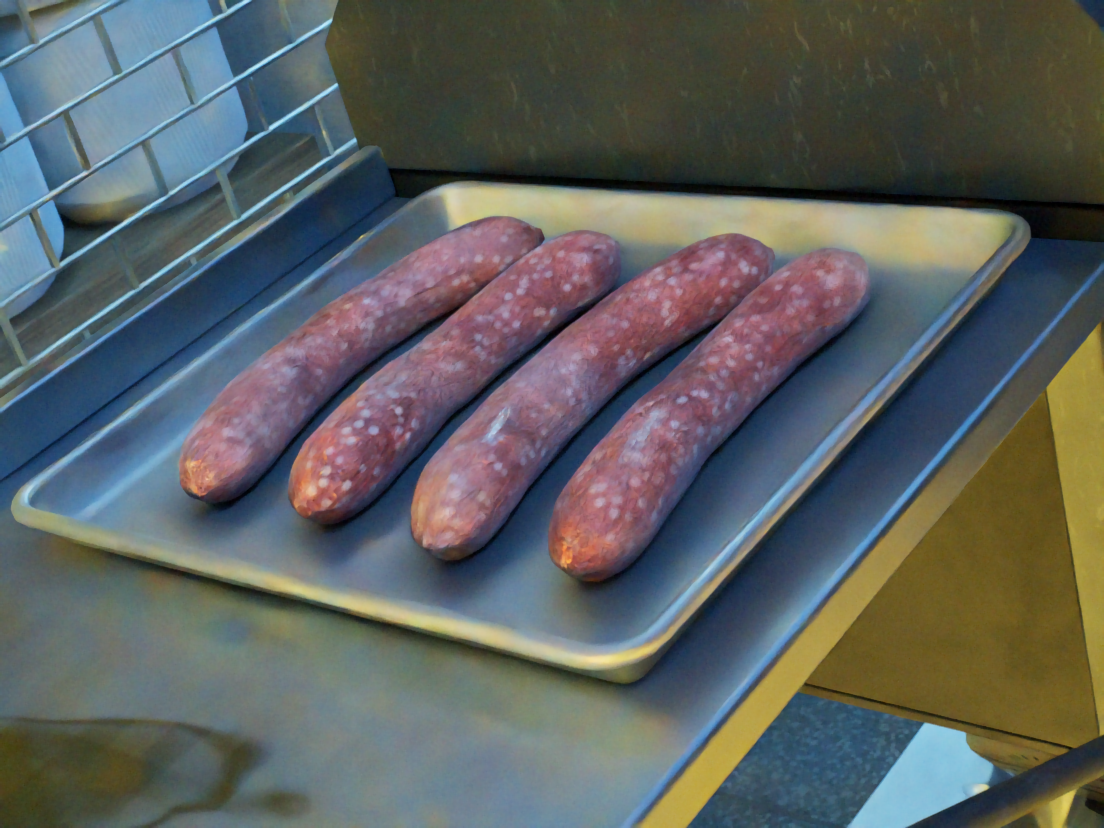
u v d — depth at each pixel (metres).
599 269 0.836
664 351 0.782
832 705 1.915
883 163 0.830
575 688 0.623
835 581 0.636
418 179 1.024
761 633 0.621
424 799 0.595
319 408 0.824
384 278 0.860
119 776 0.647
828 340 0.756
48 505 0.801
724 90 0.861
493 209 0.947
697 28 0.851
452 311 0.885
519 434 0.714
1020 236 0.754
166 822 0.620
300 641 0.689
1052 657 0.934
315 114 2.230
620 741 0.594
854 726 1.880
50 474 0.804
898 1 0.781
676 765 0.578
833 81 0.822
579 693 0.620
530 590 0.672
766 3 0.821
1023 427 0.867
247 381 0.801
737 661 0.612
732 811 1.822
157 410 0.842
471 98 0.961
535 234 0.888
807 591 0.634
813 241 0.832
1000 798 0.785
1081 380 0.798
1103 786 1.414
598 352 0.756
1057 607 0.914
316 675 0.668
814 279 0.751
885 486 0.675
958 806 0.766
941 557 0.942
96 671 0.708
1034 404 0.856
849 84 0.818
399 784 0.604
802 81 0.832
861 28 0.799
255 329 0.881
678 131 0.890
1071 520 0.842
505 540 0.705
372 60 0.989
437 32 0.950
